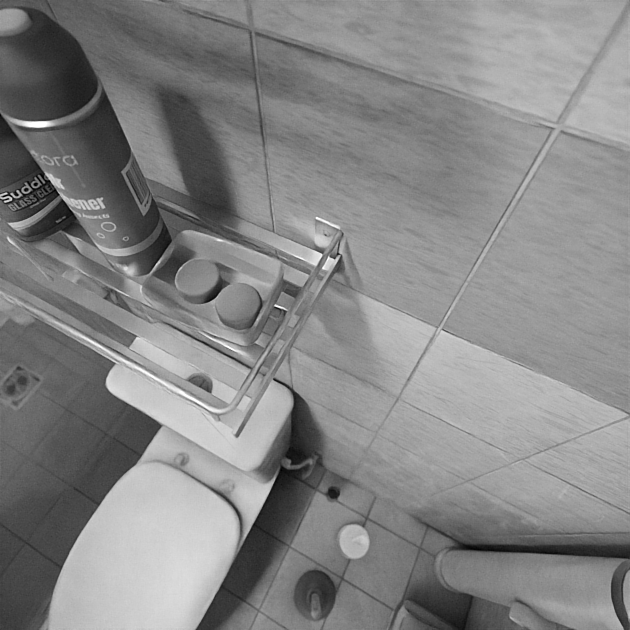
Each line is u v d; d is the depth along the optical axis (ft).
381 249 1.294
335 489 4.974
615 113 0.707
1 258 1.406
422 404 2.102
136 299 1.337
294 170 1.200
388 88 0.866
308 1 0.804
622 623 1.878
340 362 2.182
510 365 1.454
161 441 3.984
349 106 0.945
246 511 3.707
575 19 0.636
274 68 0.960
